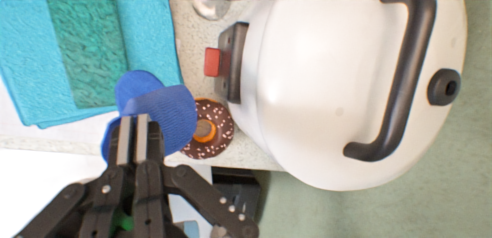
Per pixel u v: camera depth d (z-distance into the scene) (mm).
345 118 204
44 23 266
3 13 252
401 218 419
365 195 498
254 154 431
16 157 353
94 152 343
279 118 200
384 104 213
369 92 204
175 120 207
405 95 163
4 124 300
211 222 125
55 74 280
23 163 358
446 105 229
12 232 376
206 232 495
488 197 314
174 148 203
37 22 264
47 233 102
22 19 258
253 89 224
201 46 354
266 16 209
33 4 259
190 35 345
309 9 179
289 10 181
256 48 216
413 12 156
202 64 361
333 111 200
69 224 122
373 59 196
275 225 839
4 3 250
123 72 296
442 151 373
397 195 432
